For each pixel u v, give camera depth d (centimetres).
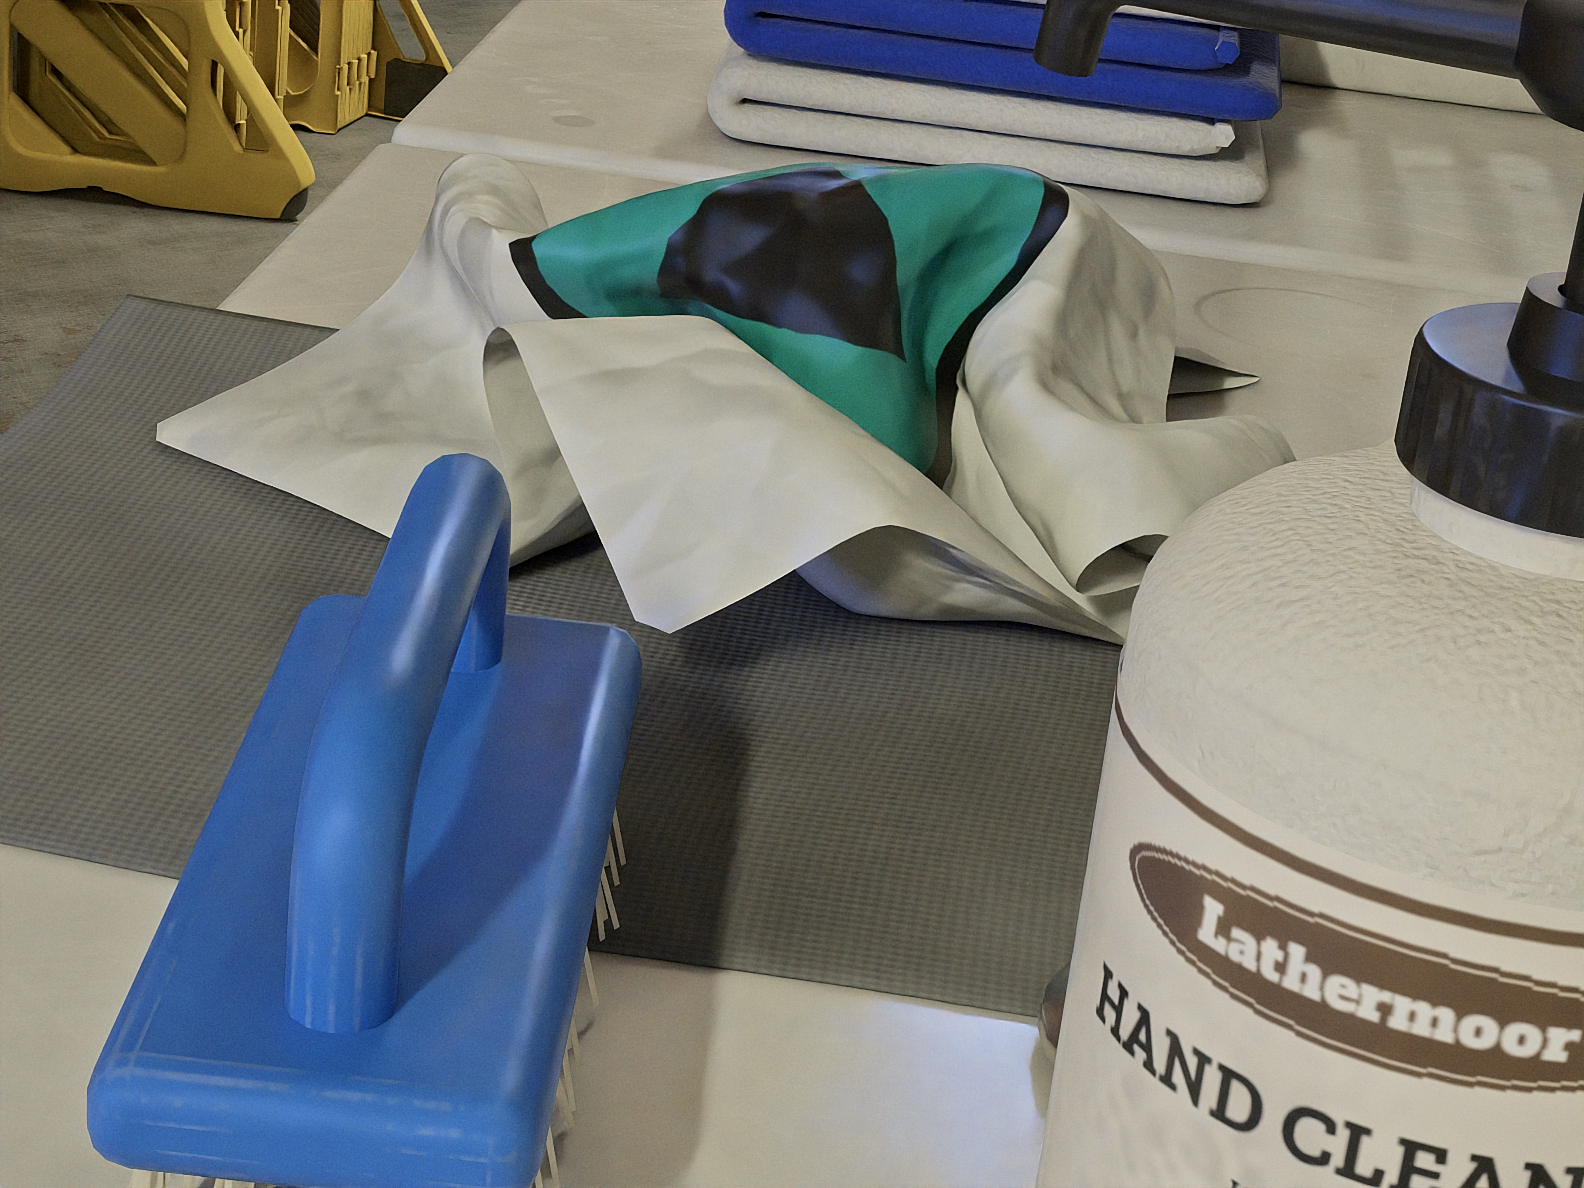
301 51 435.7
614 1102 53.2
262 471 75.5
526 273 73.6
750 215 71.0
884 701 68.4
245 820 50.6
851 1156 52.5
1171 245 103.8
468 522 51.7
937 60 105.3
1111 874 41.9
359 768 44.6
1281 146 115.3
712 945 58.1
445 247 77.3
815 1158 52.3
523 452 70.1
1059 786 65.5
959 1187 52.0
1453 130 120.2
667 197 72.0
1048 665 71.0
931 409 72.9
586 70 114.8
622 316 73.7
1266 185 106.9
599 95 111.9
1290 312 97.2
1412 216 108.6
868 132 107.0
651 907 59.1
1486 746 37.3
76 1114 51.3
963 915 60.1
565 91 111.9
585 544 74.7
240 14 401.6
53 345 352.8
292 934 45.1
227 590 70.2
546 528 71.3
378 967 45.1
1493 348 40.0
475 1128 44.0
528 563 73.3
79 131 407.5
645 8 124.5
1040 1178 45.1
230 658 67.0
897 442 71.0
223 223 398.9
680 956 57.6
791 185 72.2
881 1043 55.8
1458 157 116.5
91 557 70.9
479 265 75.0
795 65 107.2
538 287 73.6
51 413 78.5
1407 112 122.0
